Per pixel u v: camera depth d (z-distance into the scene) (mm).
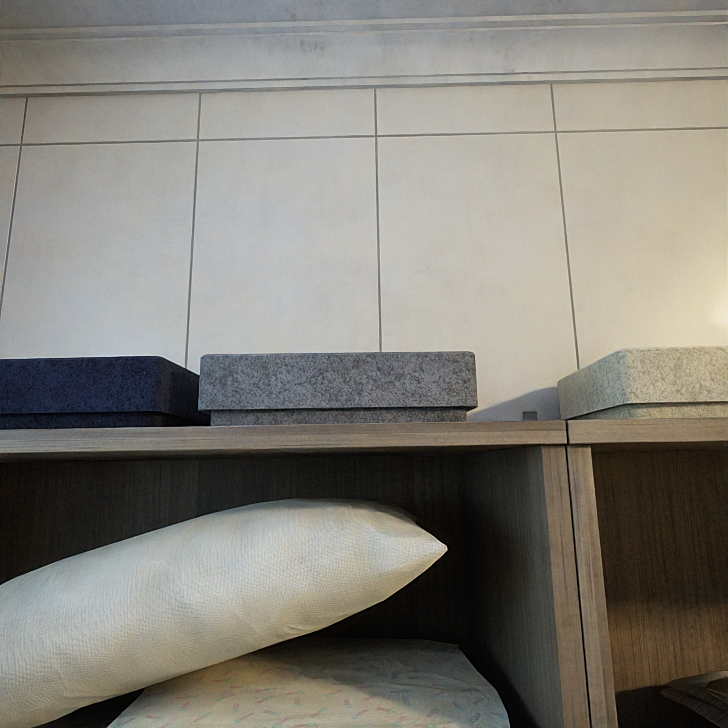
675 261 815
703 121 862
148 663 404
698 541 718
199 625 398
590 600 363
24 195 855
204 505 737
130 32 835
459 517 729
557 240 825
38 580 438
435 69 871
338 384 542
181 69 875
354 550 402
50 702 399
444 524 727
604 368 588
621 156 852
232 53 864
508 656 493
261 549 410
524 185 845
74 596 410
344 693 440
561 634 359
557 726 361
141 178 858
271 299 813
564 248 822
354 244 829
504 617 506
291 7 804
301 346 798
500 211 836
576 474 380
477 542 634
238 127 873
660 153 852
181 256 830
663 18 825
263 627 410
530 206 837
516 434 380
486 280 814
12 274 828
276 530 421
